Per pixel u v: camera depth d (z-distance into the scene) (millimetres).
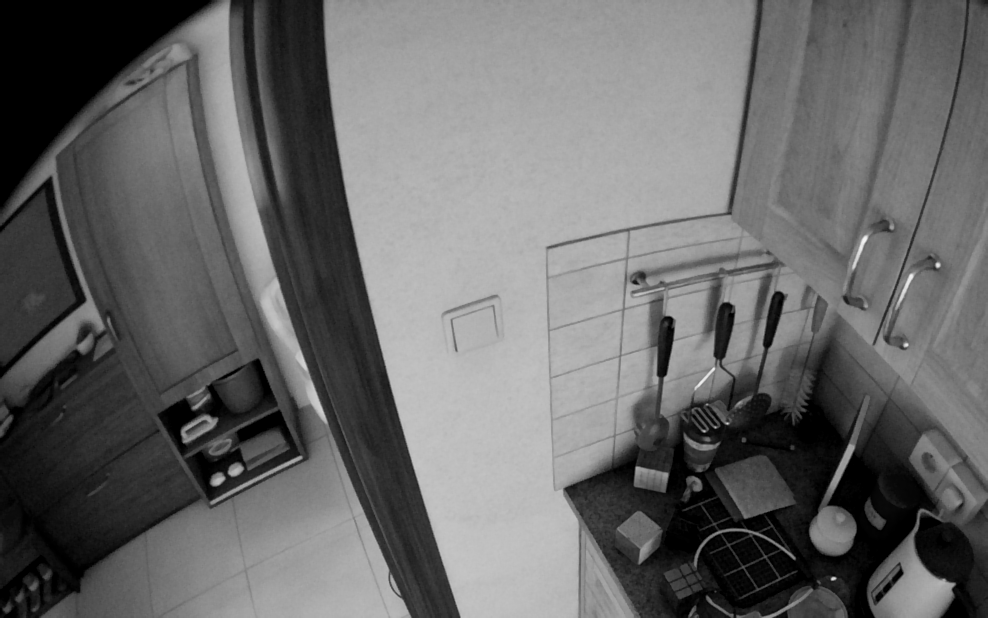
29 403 1481
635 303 955
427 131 559
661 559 1232
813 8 427
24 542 1743
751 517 1271
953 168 454
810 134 605
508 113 582
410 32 415
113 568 2210
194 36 736
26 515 1798
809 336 1214
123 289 1314
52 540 1920
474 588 1458
